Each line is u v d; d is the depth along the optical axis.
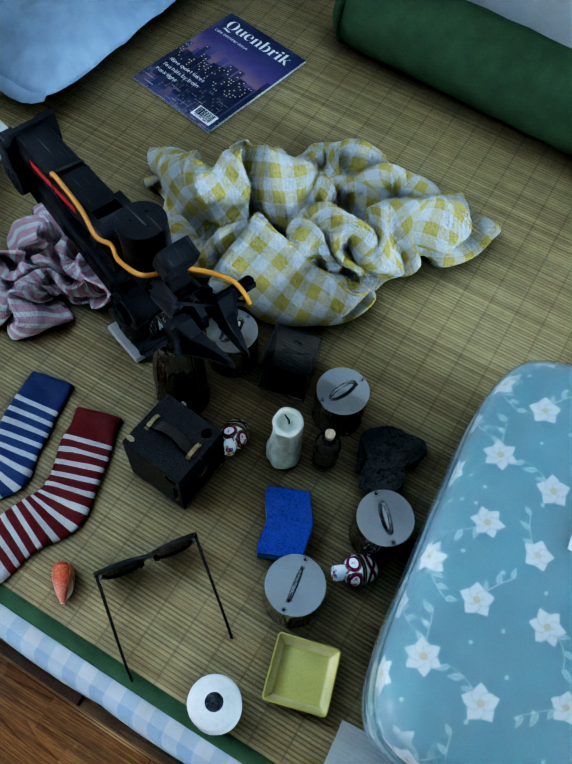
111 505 1.078
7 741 1.376
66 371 1.176
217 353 0.881
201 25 1.575
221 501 1.089
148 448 1.000
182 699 0.963
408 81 1.526
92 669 0.979
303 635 1.007
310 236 1.183
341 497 1.101
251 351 1.139
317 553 1.060
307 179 1.250
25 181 1.101
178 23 1.574
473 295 1.284
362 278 1.282
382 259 1.208
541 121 1.378
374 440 1.114
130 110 1.448
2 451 1.100
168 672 0.977
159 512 1.077
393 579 1.049
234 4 1.612
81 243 1.089
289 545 1.036
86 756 1.373
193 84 1.482
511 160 1.437
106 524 1.065
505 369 1.218
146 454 0.996
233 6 1.609
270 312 1.191
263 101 1.478
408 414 1.171
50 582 1.023
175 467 0.989
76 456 1.097
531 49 1.355
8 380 1.164
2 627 0.997
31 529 1.047
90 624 1.000
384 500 1.018
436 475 1.125
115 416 1.135
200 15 1.590
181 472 0.987
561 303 1.285
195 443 1.007
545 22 1.575
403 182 1.291
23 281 1.178
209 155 1.405
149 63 1.512
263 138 1.432
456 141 1.453
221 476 1.107
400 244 1.243
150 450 0.999
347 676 0.986
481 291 1.289
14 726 1.389
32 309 1.181
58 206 1.094
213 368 1.185
